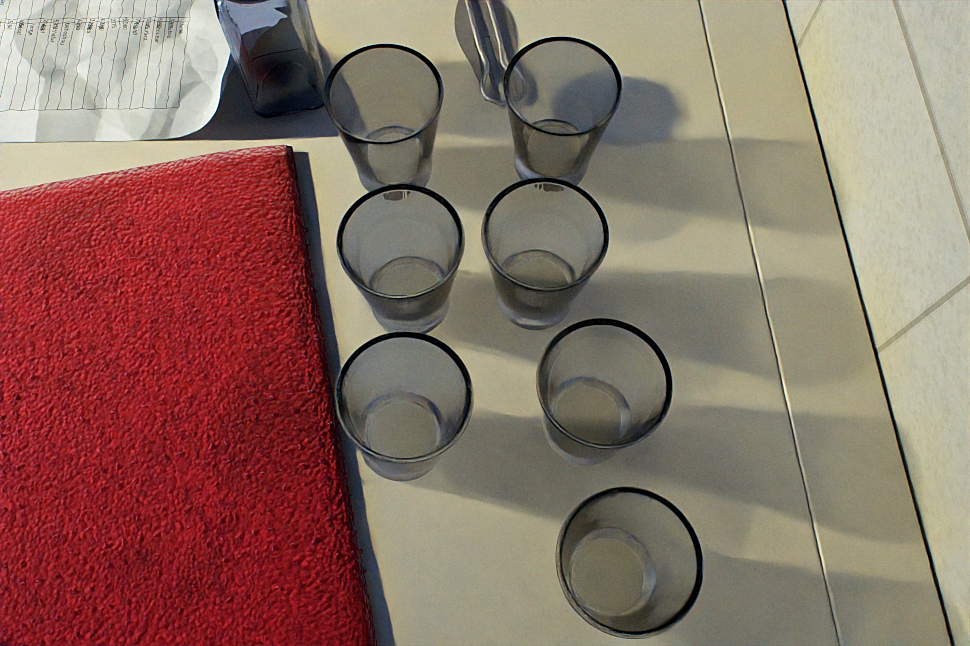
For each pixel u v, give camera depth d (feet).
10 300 1.522
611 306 1.560
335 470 1.427
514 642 1.351
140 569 1.358
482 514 1.423
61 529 1.380
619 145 1.685
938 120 1.305
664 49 1.769
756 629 1.361
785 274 1.586
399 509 1.425
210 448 1.429
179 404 1.457
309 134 1.689
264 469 1.416
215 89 1.712
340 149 1.677
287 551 1.368
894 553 1.405
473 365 1.517
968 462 1.291
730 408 1.492
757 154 1.679
